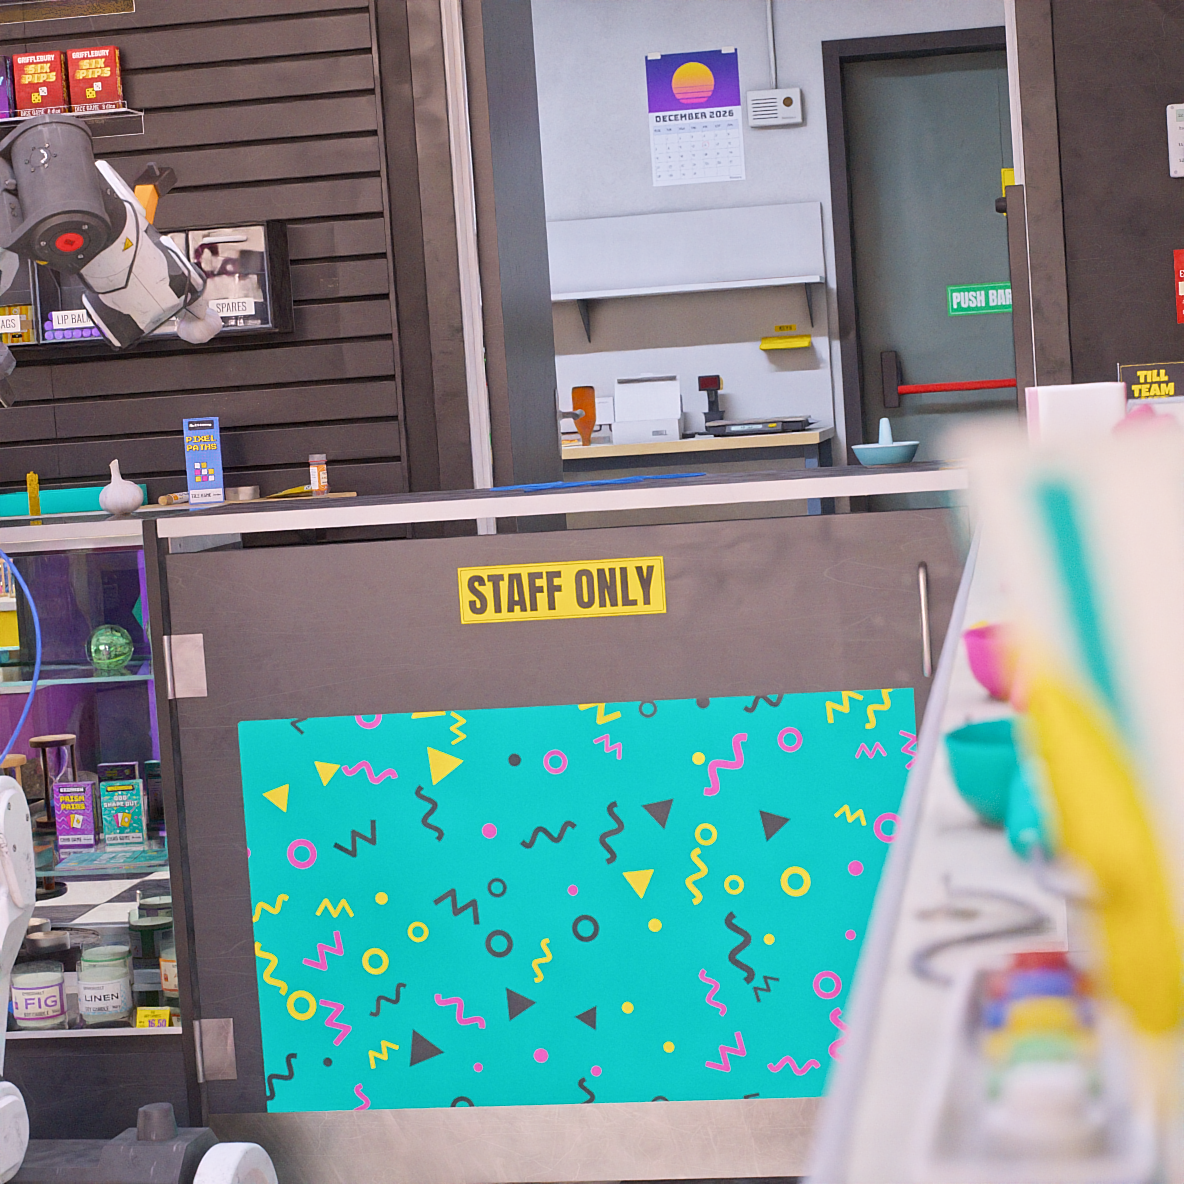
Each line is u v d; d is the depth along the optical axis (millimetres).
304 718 3615
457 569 3571
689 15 9109
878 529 3489
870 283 9312
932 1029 780
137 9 5337
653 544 3532
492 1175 3626
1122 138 5107
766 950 3550
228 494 5301
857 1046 765
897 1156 657
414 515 3566
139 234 3259
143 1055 3684
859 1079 732
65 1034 3694
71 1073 3701
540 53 9190
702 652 3533
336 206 5311
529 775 3578
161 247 3363
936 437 9320
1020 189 3746
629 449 8536
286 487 5368
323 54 5308
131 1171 3372
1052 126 5110
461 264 5304
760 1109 3567
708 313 9154
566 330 9227
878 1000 824
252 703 3625
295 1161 3664
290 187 5321
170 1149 3381
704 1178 3850
